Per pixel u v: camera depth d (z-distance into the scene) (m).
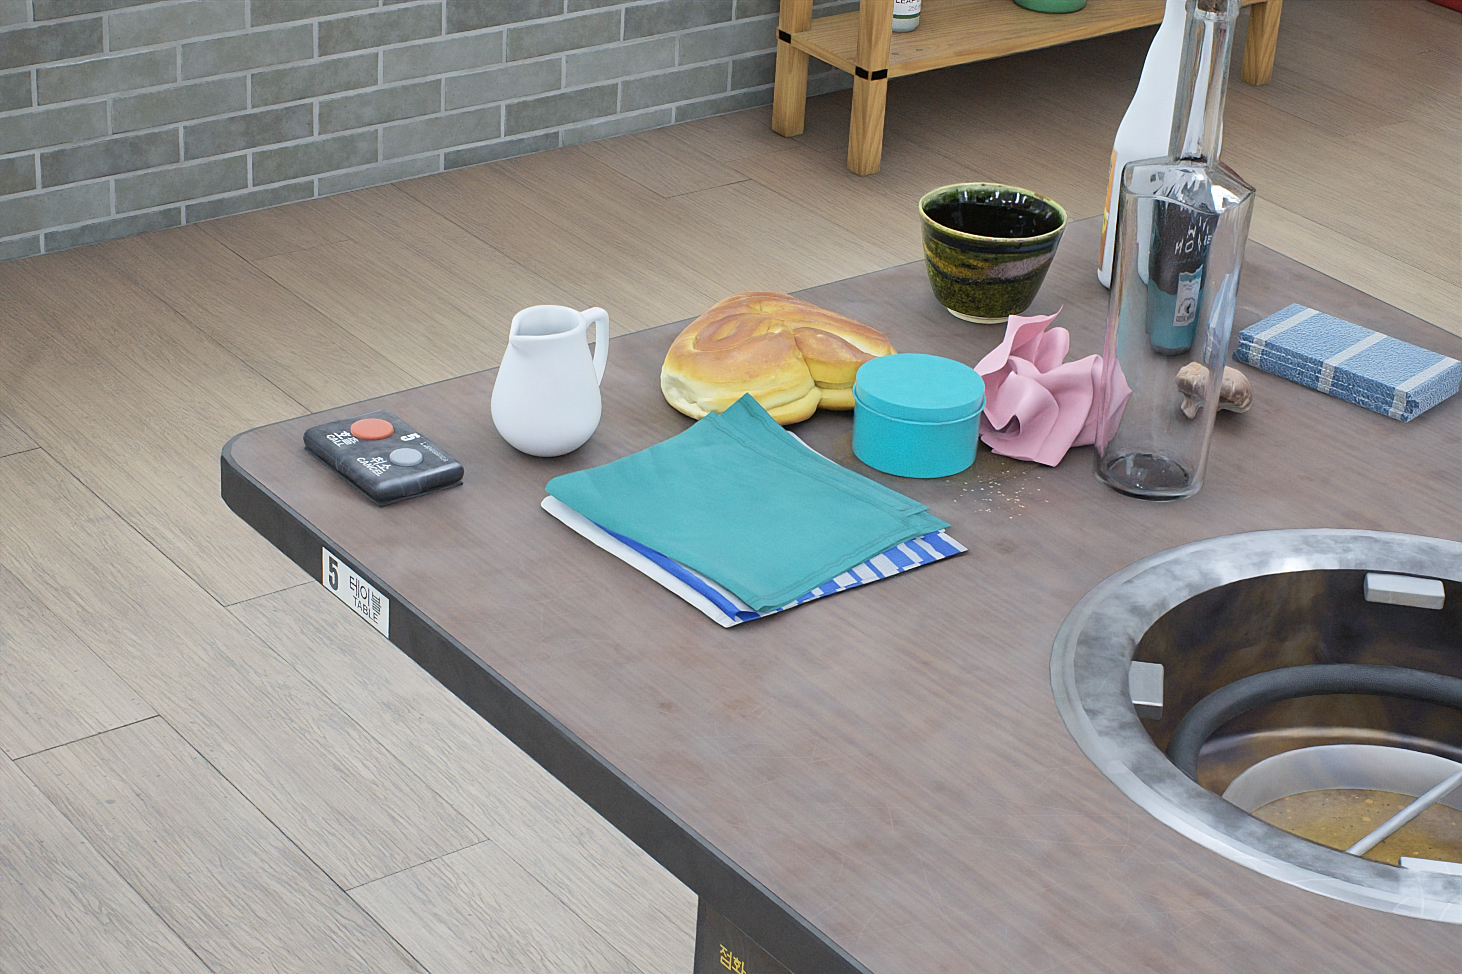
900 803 1.440
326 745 2.782
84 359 3.498
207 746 2.768
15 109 3.663
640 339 1.907
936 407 1.731
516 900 2.578
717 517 1.665
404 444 1.721
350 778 2.734
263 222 3.905
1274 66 4.736
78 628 2.945
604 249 3.894
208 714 2.818
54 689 2.840
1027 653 1.578
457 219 3.955
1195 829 1.431
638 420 1.801
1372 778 1.682
